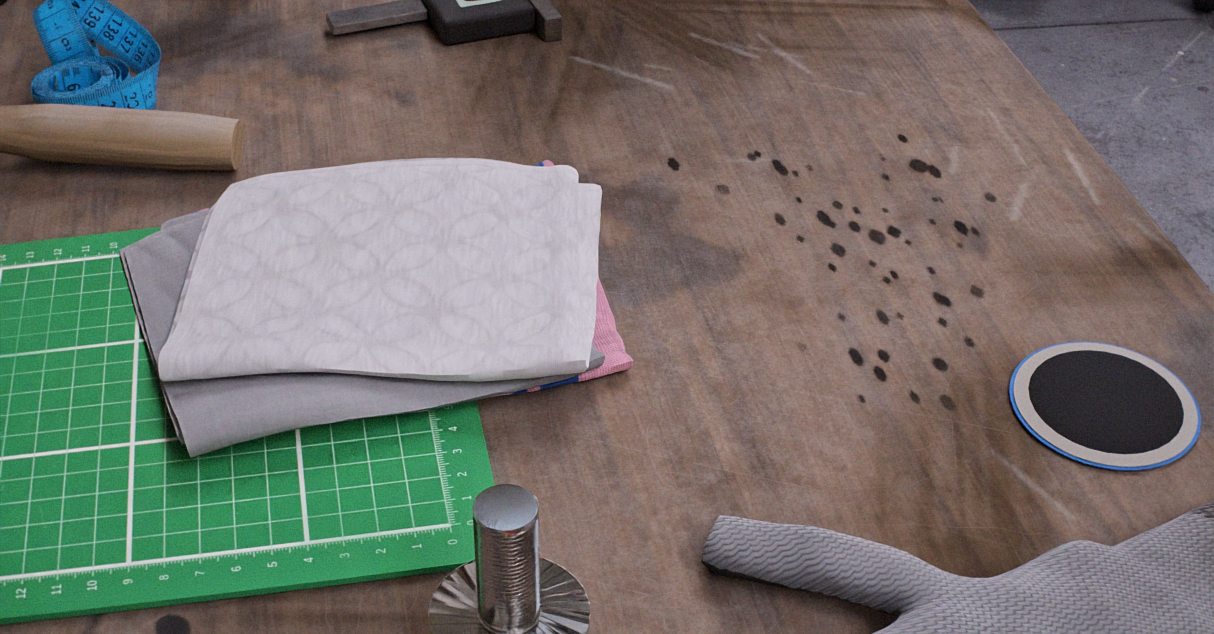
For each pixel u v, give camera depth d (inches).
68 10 23.94
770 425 18.75
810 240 21.83
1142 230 22.29
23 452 17.80
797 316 20.46
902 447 18.50
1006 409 19.08
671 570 16.85
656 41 26.37
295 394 17.82
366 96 24.69
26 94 24.63
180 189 22.48
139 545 16.71
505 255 20.41
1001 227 22.23
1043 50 98.29
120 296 20.22
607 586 16.65
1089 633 15.03
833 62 25.97
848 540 16.27
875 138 24.06
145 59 24.99
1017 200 22.81
